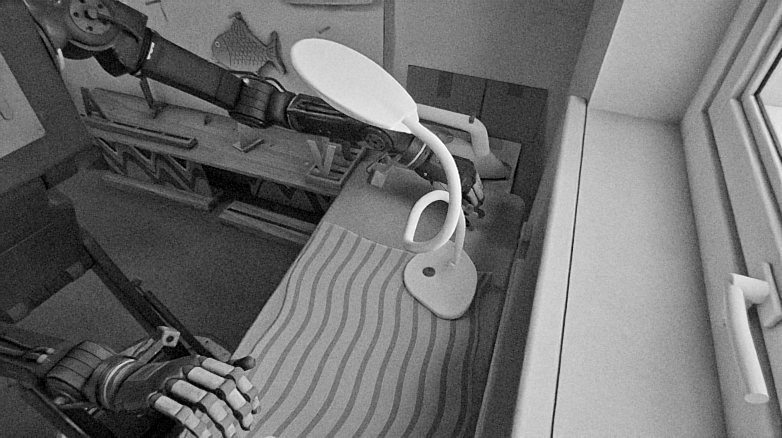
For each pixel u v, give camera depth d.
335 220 0.930
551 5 1.363
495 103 1.609
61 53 0.665
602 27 0.921
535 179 1.778
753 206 0.496
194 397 0.480
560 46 1.430
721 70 0.665
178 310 1.816
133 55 0.744
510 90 1.567
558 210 0.637
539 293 0.538
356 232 0.908
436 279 0.810
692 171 0.676
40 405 1.039
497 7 1.417
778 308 0.400
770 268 0.433
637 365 0.473
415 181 1.020
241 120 0.921
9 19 0.590
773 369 0.394
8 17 0.589
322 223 0.922
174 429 1.249
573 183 0.678
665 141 0.759
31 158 0.677
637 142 0.755
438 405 0.666
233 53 1.793
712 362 0.477
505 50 1.495
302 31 1.661
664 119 0.797
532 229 1.470
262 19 1.684
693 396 0.451
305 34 1.665
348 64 0.564
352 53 0.586
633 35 0.729
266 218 2.116
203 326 1.767
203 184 2.169
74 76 2.283
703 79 0.726
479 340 0.743
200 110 2.098
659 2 0.688
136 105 2.124
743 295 0.422
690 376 0.465
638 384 0.459
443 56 1.579
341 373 0.698
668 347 0.489
